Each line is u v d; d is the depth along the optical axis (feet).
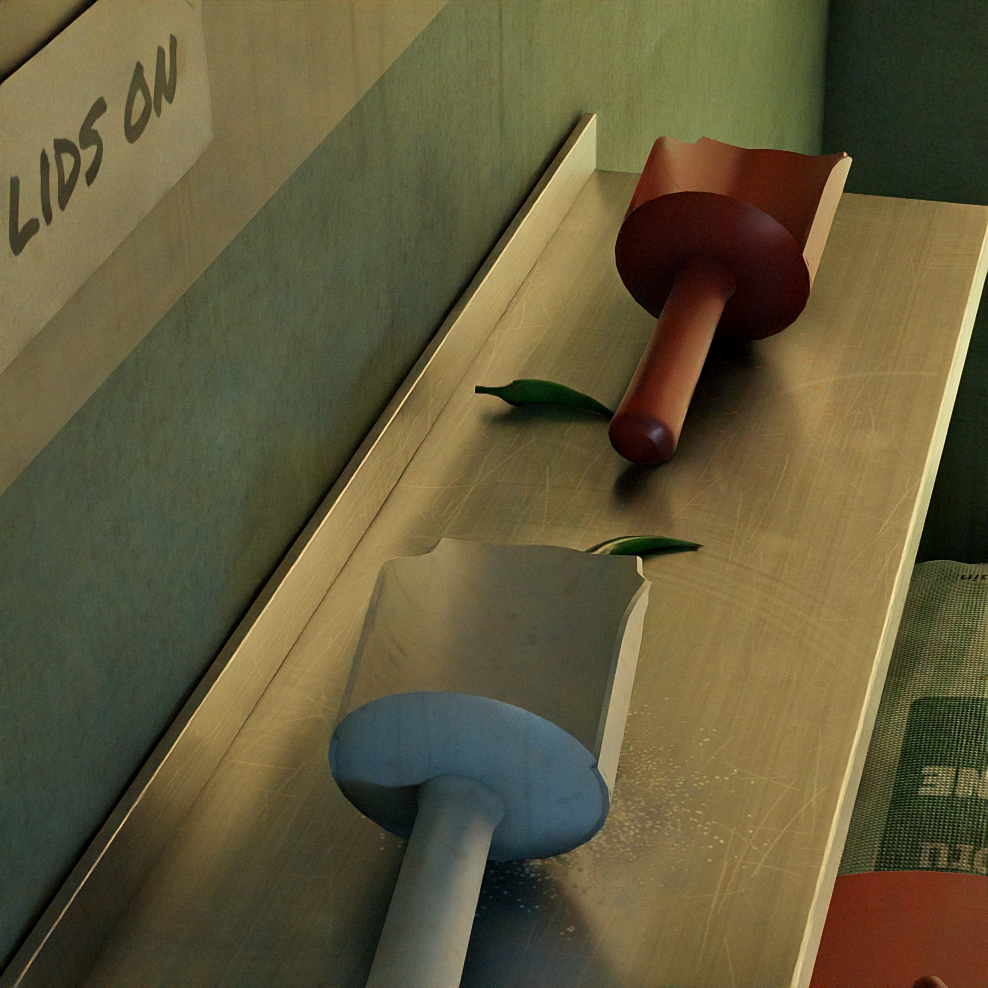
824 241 3.357
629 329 3.458
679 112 4.763
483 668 2.575
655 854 2.425
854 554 2.916
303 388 2.763
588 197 3.875
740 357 3.375
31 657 2.137
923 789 5.805
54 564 2.159
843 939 4.444
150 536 2.371
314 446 2.827
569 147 3.803
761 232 3.235
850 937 4.449
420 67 3.046
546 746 2.240
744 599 2.833
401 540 2.963
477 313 3.365
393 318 3.069
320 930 2.334
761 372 3.334
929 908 4.517
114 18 2.118
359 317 2.932
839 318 3.477
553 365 3.364
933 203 3.830
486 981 2.266
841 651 2.735
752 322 3.355
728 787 2.519
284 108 2.586
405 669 2.521
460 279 3.354
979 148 6.805
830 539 2.947
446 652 2.573
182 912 2.361
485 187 3.421
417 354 3.195
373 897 2.375
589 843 2.442
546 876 2.398
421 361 3.168
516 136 3.554
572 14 3.796
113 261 2.201
